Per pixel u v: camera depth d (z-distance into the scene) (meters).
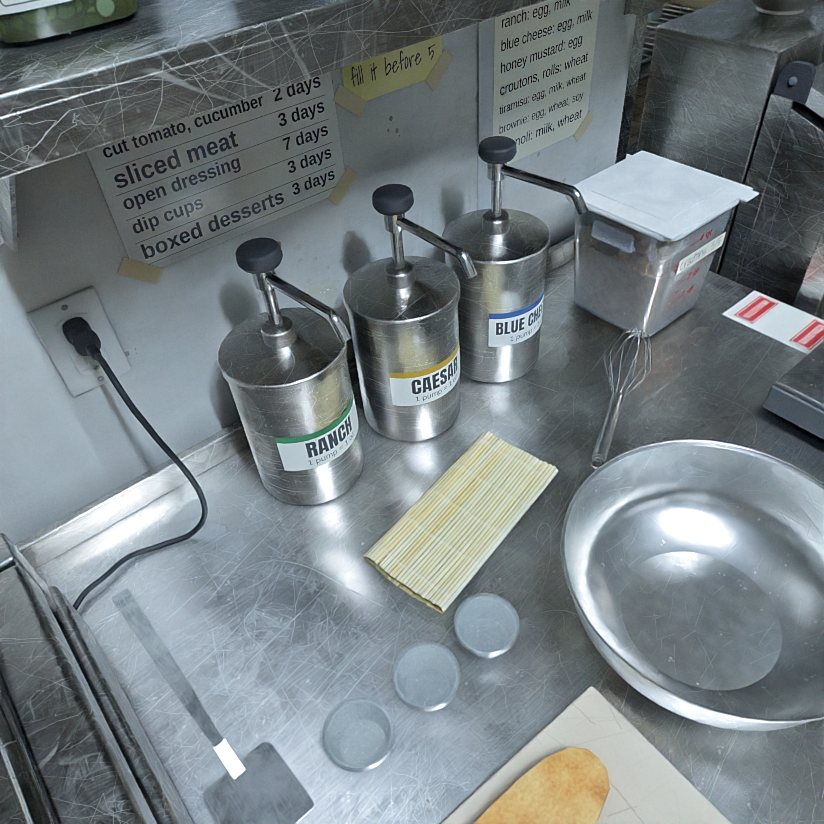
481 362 0.963
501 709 0.655
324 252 0.885
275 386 0.703
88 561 0.809
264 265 0.659
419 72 0.836
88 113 0.382
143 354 0.790
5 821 0.419
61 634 0.542
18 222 0.634
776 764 0.605
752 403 0.927
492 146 0.801
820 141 1.002
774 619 0.698
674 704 0.572
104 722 0.488
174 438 0.882
